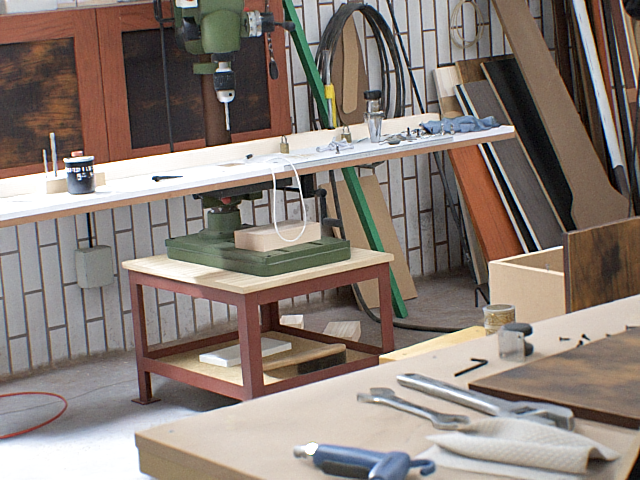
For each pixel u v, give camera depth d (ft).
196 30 14.160
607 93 19.832
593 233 9.009
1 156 14.750
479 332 11.288
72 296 16.824
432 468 5.261
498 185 18.936
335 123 15.682
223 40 14.022
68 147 15.158
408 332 17.255
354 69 18.690
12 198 13.247
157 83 15.680
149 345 17.461
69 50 15.066
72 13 15.023
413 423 5.911
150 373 16.315
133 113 15.550
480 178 18.966
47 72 14.950
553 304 11.217
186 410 14.907
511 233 18.953
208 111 14.811
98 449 13.912
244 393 13.849
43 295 16.621
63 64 15.042
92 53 15.190
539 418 5.686
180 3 13.953
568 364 6.370
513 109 19.426
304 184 14.386
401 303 17.853
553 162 19.406
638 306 7.459
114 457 13.658
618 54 20.450
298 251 14.056
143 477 13.081
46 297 16.640
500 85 19.489
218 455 5.697
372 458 5.320
